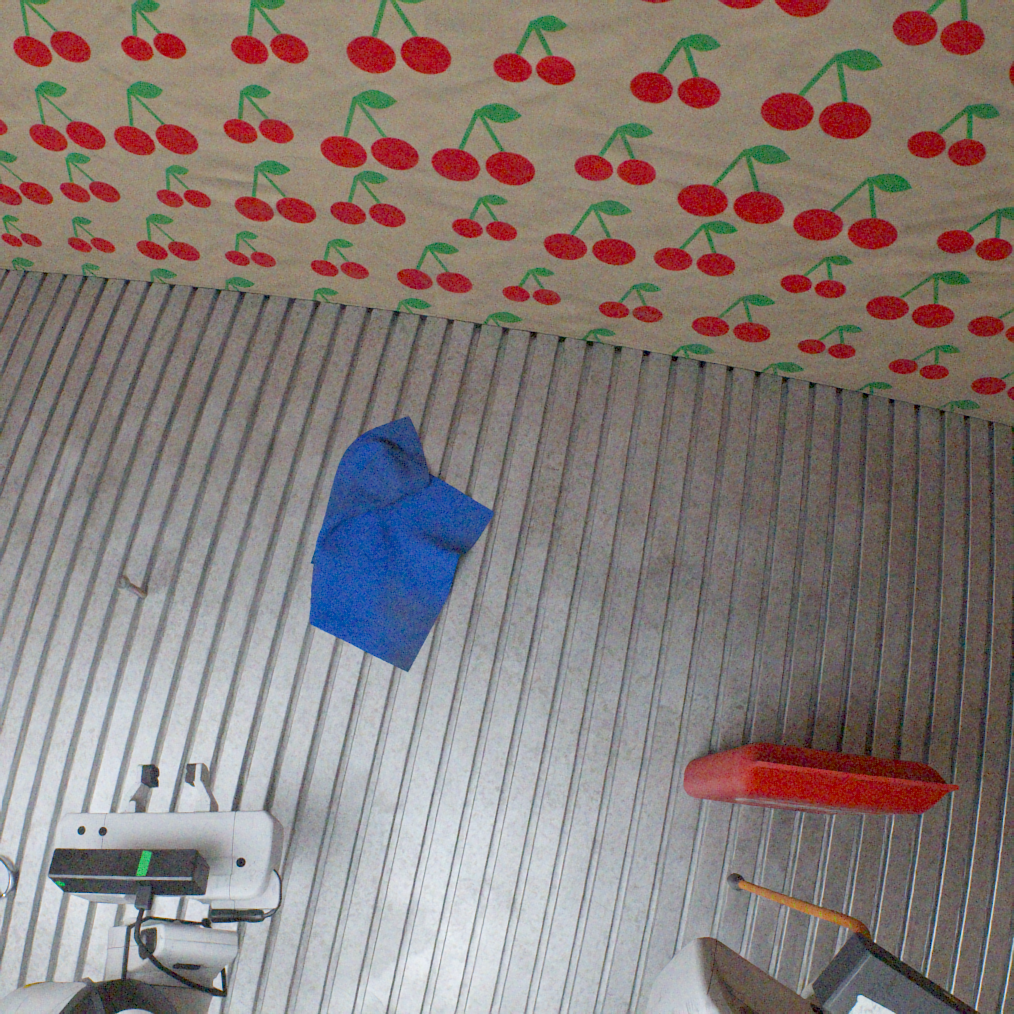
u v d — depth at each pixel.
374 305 1.107
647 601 0.985
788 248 0.829
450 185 0.847
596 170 0.784
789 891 0.885
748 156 0.720
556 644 0.974
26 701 0.969
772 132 0.685
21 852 0.922
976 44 0.535
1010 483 1.014
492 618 0.985
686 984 0.341
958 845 0.885
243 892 0.647
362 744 0.946
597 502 1.023
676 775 0.936
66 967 0.872
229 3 0.648
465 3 0.619
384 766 0.938
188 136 0.831
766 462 1.032
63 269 1.144
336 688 0.966
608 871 0.896
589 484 1.030
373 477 1.020
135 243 1.051
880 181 0.705
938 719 0.930
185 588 1.007
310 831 0.918
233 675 0.975
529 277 0.981
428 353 1.091
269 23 0.667
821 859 0.900
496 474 1.038
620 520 1.028
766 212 0.786
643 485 1.028
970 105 0.592
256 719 0.969
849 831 0.897
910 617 0.975
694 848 0.911
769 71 0.621
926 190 0.698
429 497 1.030
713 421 1.050
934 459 1.027
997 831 0.897
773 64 0.614
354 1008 0.864
